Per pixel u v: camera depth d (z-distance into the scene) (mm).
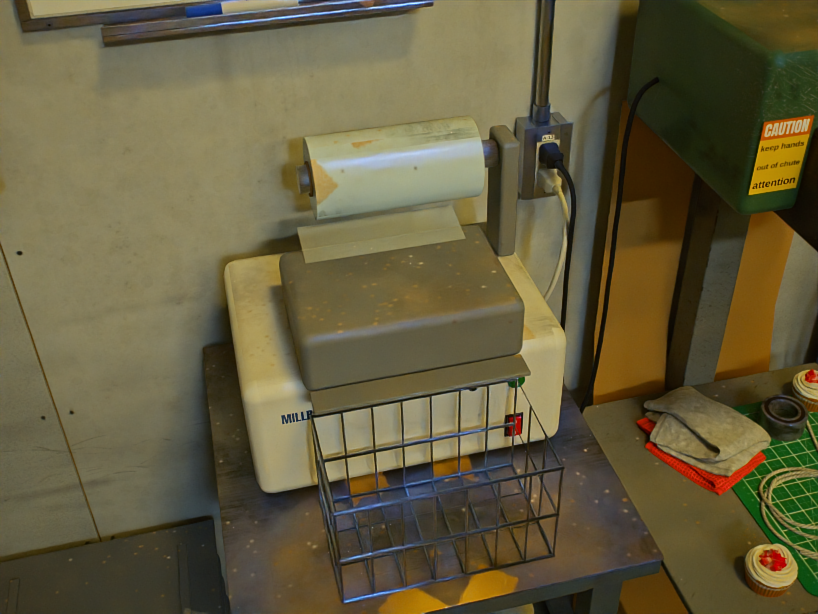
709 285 1472
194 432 1543
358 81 1256
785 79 977
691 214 1529
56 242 1285
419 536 1121
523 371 1058
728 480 1400
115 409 1476
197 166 1271
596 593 1149
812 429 1502
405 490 1175
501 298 1051
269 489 1153
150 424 1511
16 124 1178
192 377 1476
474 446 1194
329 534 1120
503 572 1076
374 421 1126
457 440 1180
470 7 1233
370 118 1291
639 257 1497
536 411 1184
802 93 992
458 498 1167
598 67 1331
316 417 1077
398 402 1095
